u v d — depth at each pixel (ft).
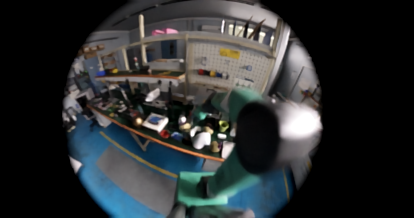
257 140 0.261
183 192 1.257
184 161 4.439
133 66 13.624
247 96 0.425
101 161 3.493
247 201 2.708
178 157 4.594
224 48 2.240
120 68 11.222
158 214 2.302
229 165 0.512
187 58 2.848
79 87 5.738
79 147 3.595
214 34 2.158
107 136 4.939
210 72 2.627
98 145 4.225
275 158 0.177
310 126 0.175
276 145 0.183
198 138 2.250
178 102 4.110
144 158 4.297
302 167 2.496
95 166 3.145
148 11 5.567
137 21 7.579
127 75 3.018
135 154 4.383
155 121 2.740
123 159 3.983
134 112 2.983
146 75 2.804
